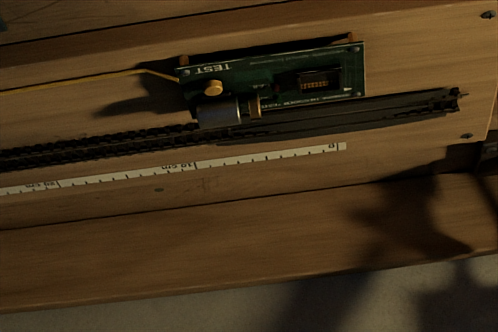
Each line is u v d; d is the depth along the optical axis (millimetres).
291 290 757
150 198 760
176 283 753
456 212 746
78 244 777
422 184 759
